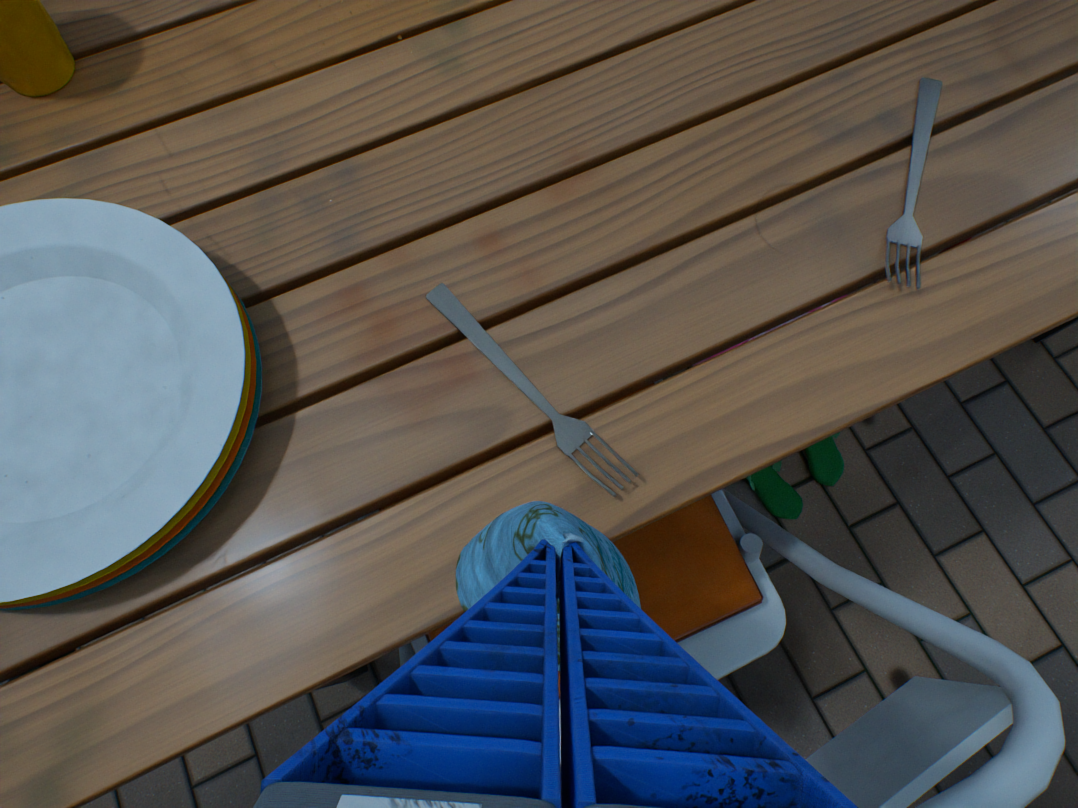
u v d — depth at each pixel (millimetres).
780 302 467
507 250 479
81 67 525
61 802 374
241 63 528
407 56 531
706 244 481
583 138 508
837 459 1178
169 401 417
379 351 455
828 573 578
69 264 437
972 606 1121
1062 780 1045
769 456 434
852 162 505
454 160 502
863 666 1092
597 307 466
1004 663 406
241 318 422
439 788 100
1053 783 1044
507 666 129
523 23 541
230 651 397
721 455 434
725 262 477
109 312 434
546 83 523
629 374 451
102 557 372
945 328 462
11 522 393
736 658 665
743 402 445
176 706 388
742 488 1179
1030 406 1227
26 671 414
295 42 534
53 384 419
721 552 649
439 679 119
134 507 382
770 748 106
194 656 396
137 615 412
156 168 498
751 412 443
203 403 400
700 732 109
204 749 1052
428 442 436
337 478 428
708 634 672
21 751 381
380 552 414
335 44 534
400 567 412
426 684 119
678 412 443
